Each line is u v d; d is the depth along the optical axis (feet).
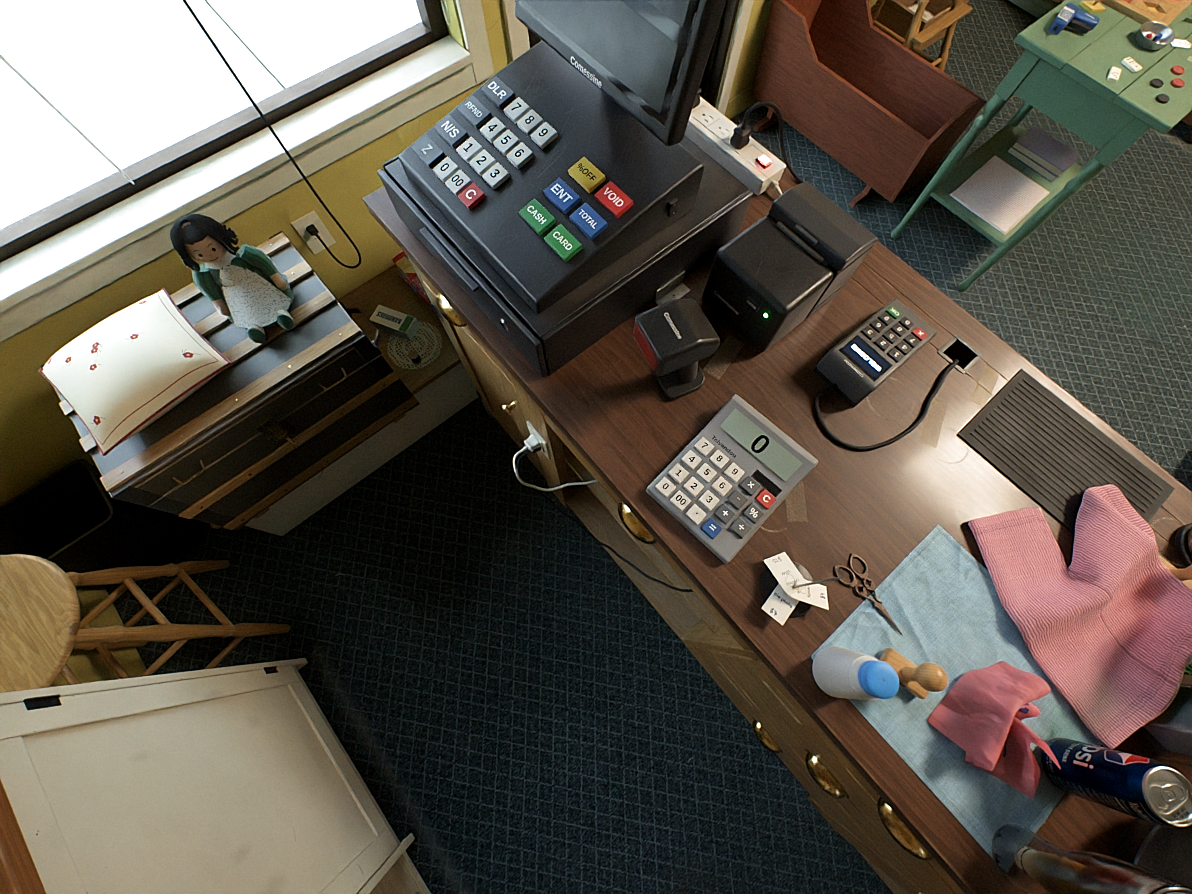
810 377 2.519
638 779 4.636
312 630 5.025
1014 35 8.092
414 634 5.024
